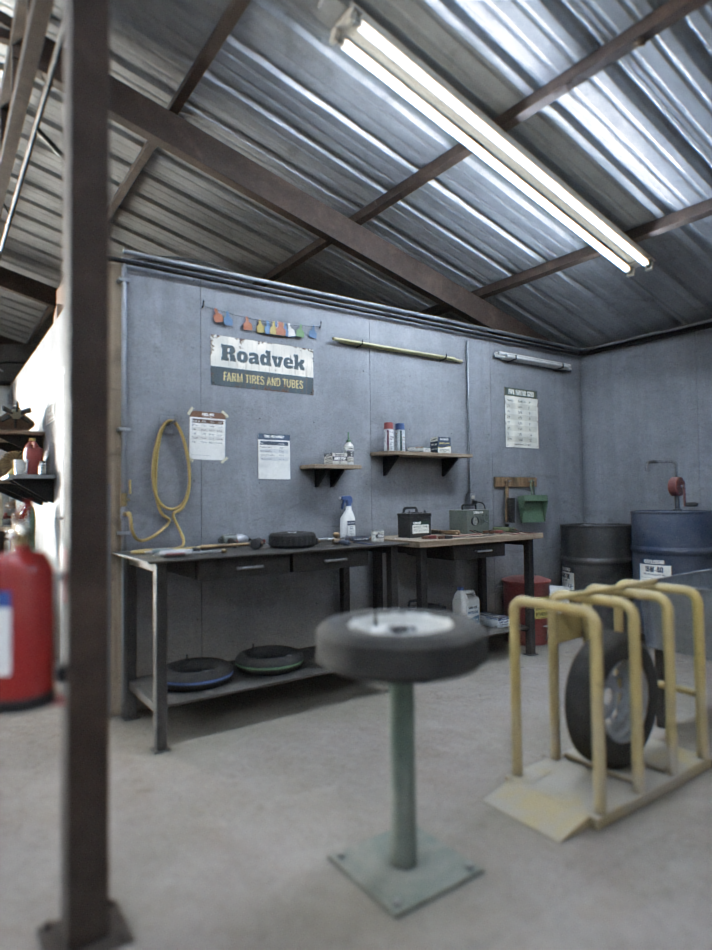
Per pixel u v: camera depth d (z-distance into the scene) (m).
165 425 3.353
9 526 5.687
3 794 2.345
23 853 1.950
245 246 5.053
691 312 4.709
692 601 2.524
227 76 3.274
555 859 1.881
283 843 1.988
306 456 3.910
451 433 4.661
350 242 4.201
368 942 1.541
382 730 2.941
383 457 4.260
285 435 3.821
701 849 1.923
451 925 1.598
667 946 1.513
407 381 4.425
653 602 2.918
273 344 3.799
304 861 1.888
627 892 1.720
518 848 1.943
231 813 2.183
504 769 2.504
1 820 2.154
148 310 3.359
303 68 3.131
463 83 3.035
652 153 3.245
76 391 1.565
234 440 3.627
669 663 2.355
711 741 2.757
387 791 2.331
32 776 2.496
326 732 2.925
